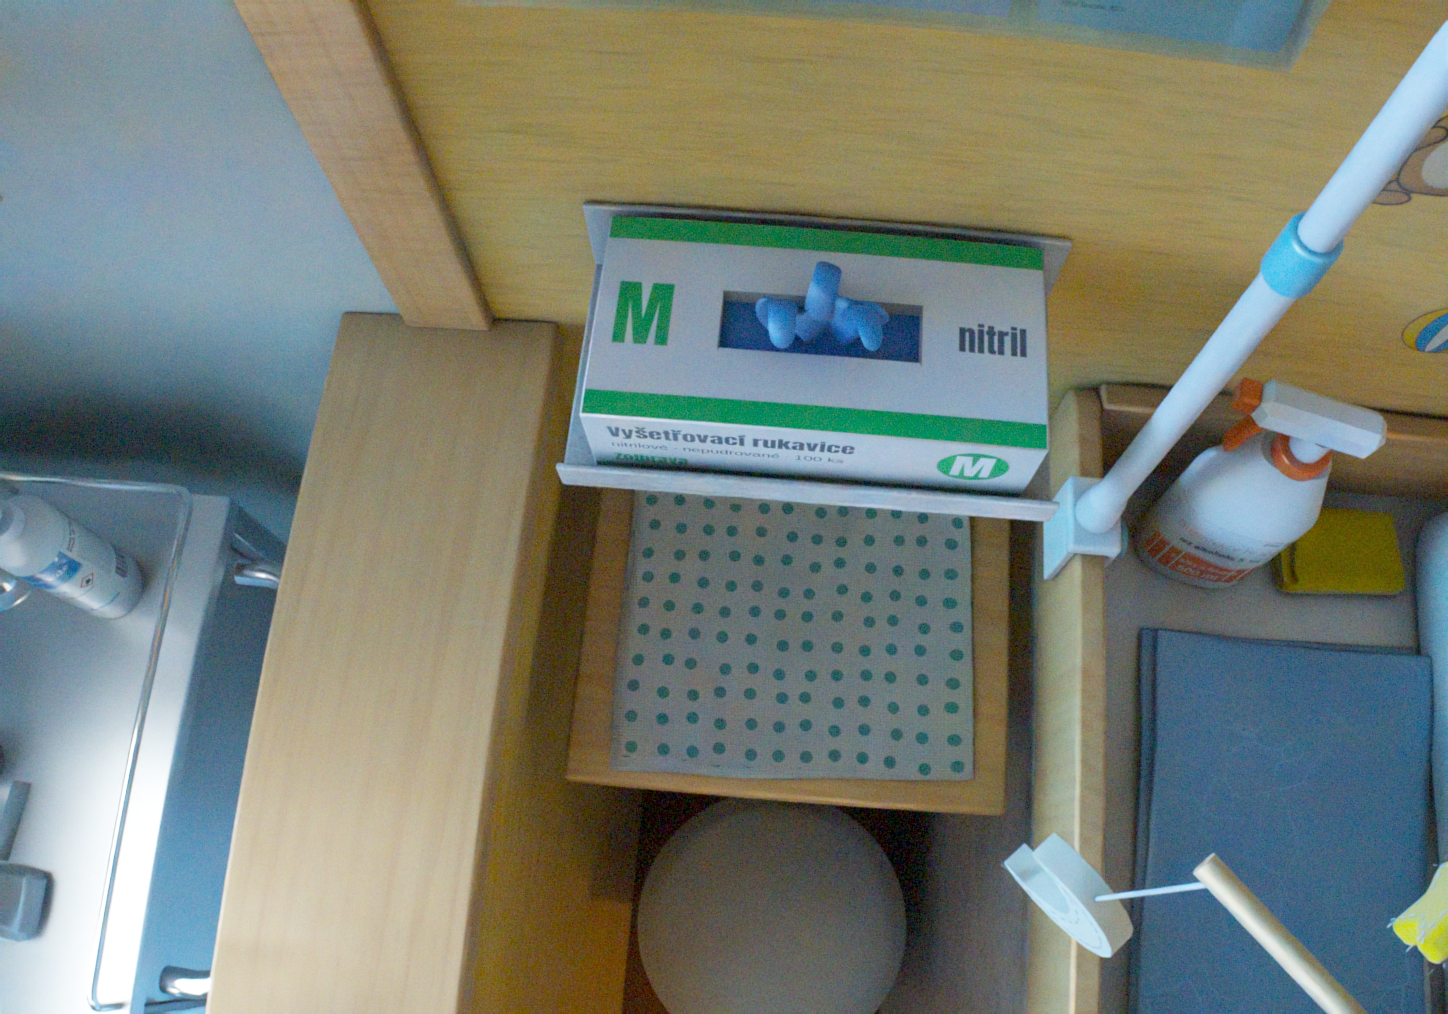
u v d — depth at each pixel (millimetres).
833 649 798
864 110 524
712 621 804
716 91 519
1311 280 418
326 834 633
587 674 796
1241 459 667
